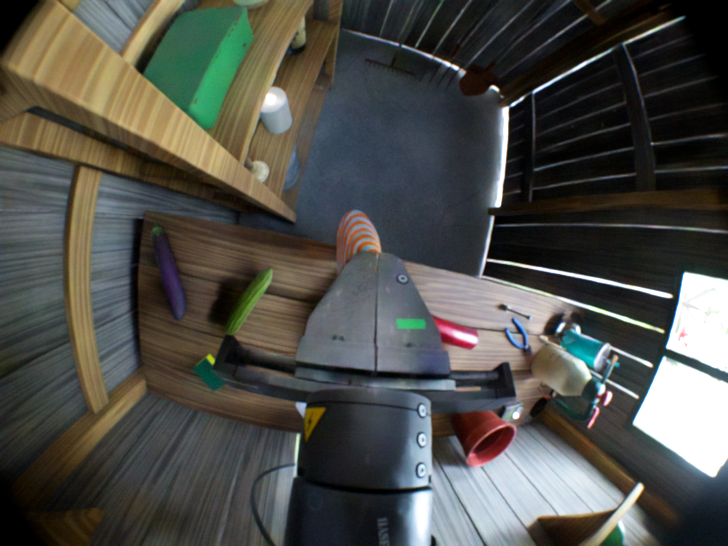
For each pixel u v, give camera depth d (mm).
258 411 527
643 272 442
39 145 96
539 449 535
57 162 163
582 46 515
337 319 119
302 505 55
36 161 119
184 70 228
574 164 794
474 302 560
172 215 430
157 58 210
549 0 369
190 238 445
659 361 316
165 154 175
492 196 1427
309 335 111
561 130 851
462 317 561
